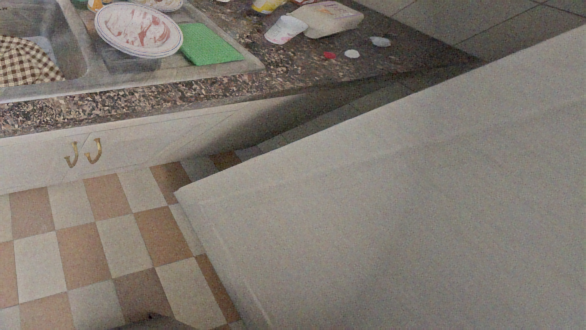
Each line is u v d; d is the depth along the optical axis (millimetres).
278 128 969
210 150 1070
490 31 596
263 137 1060
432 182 400
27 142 570
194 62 540
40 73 685
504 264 348
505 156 339
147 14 603
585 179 293
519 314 341
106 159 849
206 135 838
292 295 626
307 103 753
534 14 545
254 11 712
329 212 536
